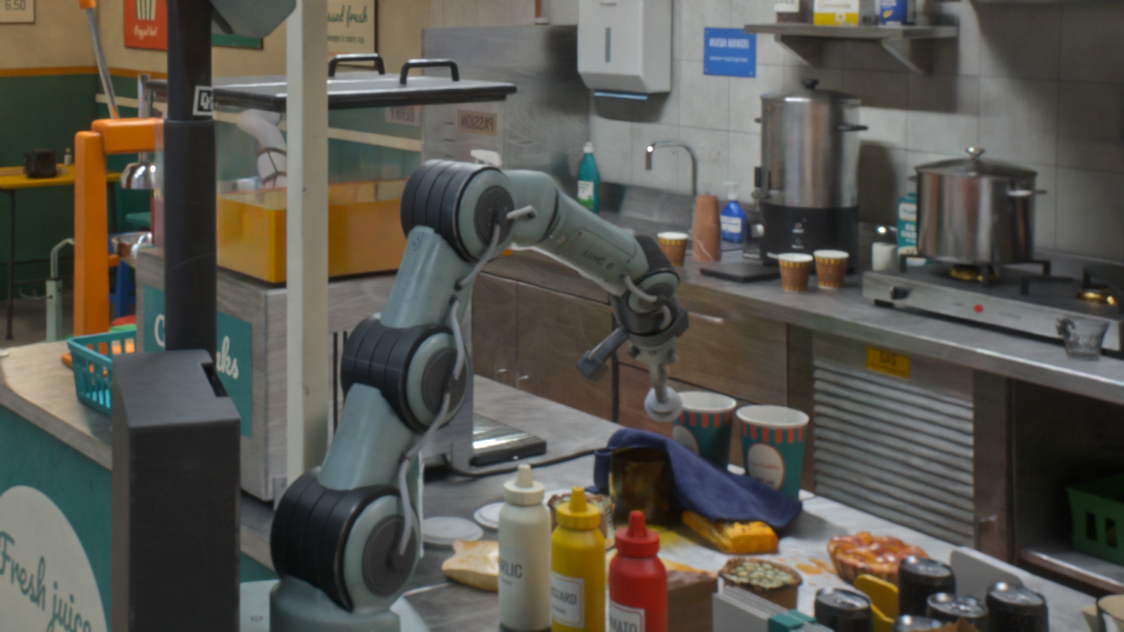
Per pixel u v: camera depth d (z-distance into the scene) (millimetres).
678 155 4862
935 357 3365
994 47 3969
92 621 2632
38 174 7423
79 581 2674
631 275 1704
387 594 1403
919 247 3662
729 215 4557
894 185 4220
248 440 2218
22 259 8307
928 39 4097
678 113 4856
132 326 3795
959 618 1442
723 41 4689
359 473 1419
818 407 3666
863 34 4035
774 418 2266
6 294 8272
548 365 4442
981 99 4002
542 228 1577
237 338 2235
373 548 1385
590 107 5187
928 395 3421
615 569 1650
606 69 4925
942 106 4093
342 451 1437
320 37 2048
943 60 4086
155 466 1280
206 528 1291
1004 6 3944
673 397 1936
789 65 4492
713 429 2255
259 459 2194
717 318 3848
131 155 8140
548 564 1803
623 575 1642
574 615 1716
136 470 1277
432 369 1438
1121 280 3715
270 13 1517
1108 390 3067
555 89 5106
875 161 4265
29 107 8281
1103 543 3257
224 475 1291
